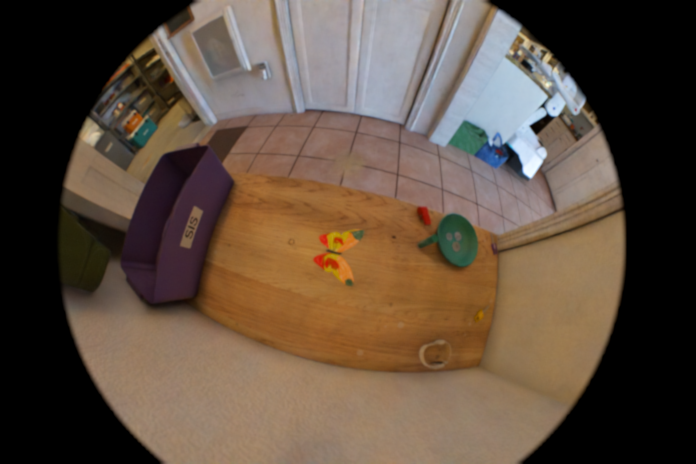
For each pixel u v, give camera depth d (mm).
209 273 313
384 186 887
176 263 223
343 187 365
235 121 1061
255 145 966
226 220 344
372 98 859
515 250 278
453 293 312
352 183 887
